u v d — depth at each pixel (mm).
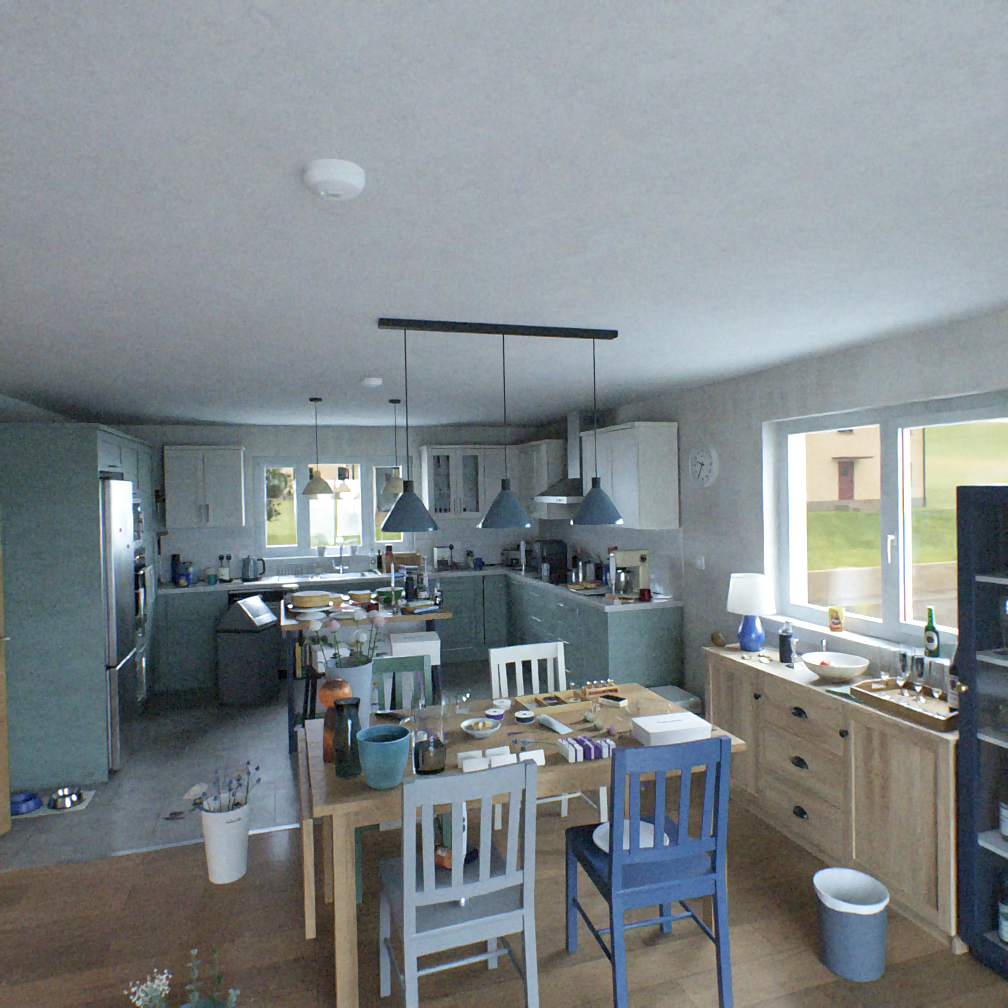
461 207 1652
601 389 4855
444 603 6999
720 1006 2340
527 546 7886
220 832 3149
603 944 2376
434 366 3801
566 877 2667
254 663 5781
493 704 3256
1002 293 2529
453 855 2074
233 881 3188
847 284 2371
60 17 968
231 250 1914
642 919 2848
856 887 2652
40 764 4219
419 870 2402
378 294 2375
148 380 4072
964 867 2546
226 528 6937
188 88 1144
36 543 4203
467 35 1024
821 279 2306
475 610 7096
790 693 3394
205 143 1325
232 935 2799
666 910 2754
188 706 5820
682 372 4183
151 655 5881
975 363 2908
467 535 7676
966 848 2537
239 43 1032
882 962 2482
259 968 2602
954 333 2995
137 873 3272
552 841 3488
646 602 5014
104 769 4322
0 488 4145
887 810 2869
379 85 1146
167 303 2433
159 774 4421
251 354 3366
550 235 1849
